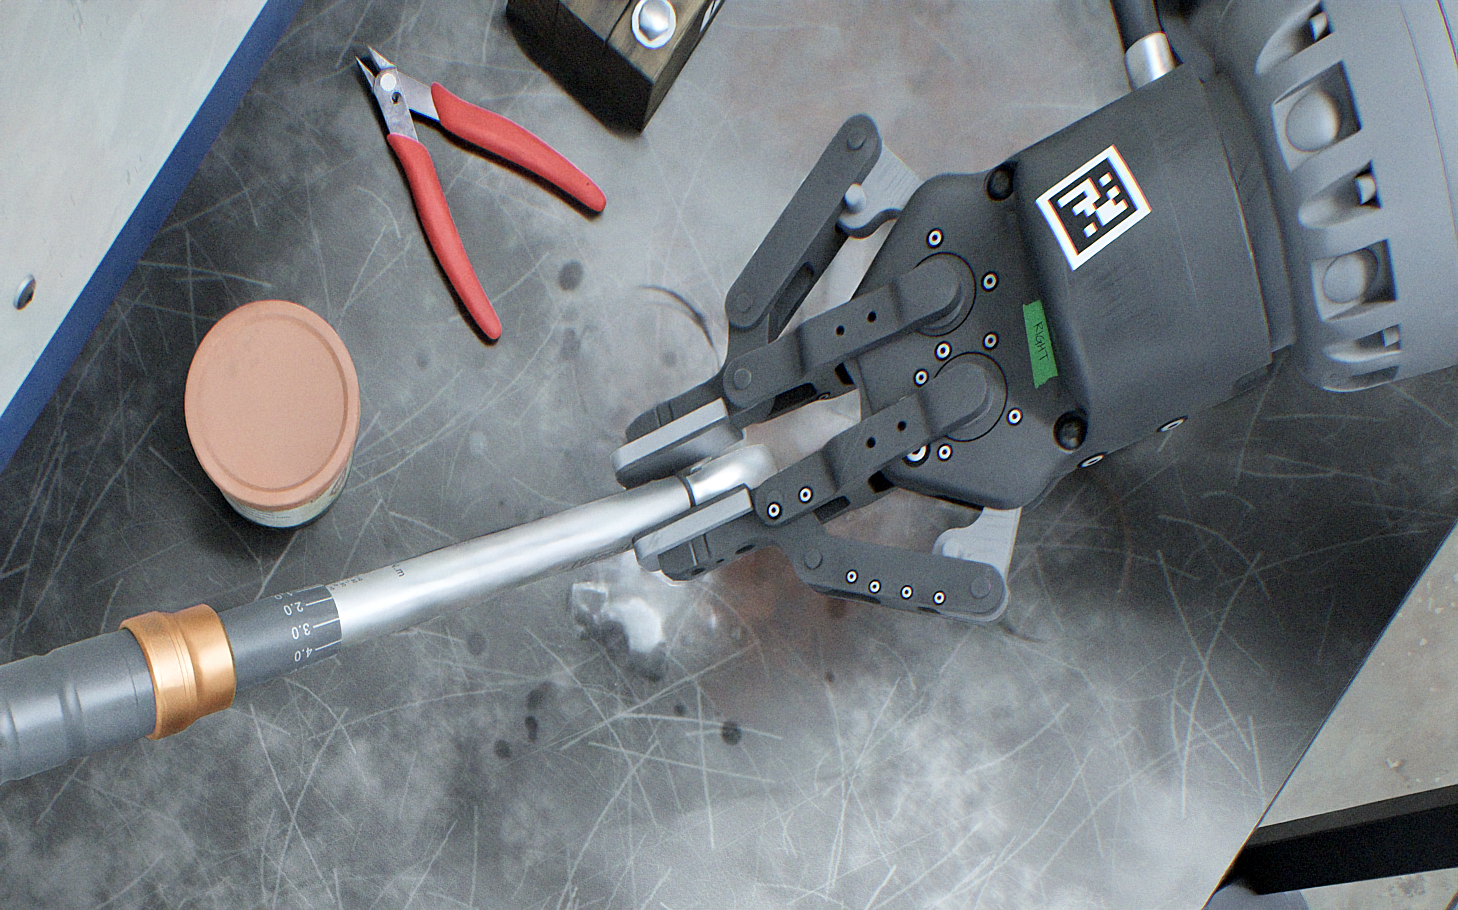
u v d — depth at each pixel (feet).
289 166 2.788
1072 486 2.759
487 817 2.744
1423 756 5.530
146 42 2.103
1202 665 2.746
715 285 2.776
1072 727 2.743
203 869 2.743
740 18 2.793
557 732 2.748
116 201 2.278
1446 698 5.537
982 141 2.782
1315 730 2.741
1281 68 1.483
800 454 2.764
